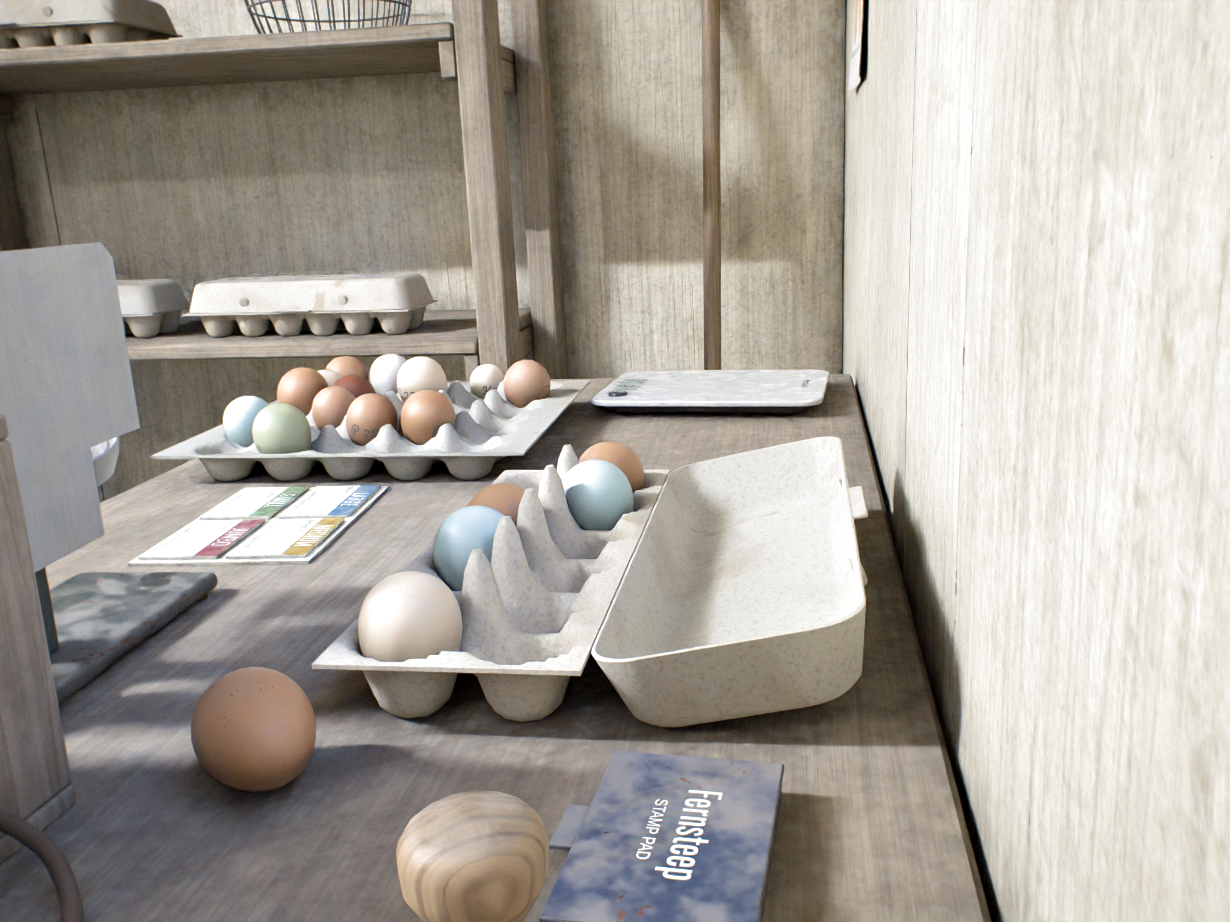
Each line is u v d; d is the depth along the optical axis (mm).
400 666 445
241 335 1494
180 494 856
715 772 392
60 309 529
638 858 345
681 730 454
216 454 867
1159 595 189
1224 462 160
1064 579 256
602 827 362
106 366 565
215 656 550
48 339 520
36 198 1766
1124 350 209
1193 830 174
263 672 424
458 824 235
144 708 498
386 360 1104
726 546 654
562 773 425
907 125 634
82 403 545
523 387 1024
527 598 535
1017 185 311
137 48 1329
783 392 1051
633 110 1586
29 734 396
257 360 1775
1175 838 182
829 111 1545
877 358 882
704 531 695
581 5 1562
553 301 1605
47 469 518
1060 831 263
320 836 392
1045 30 277
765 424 1003
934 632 508
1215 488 163
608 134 1600
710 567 625
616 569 545
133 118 1708
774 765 395
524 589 534
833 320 1615
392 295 1401
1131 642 205
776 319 1628
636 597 530
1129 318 205
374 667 447
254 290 1438
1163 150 187
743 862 341
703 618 552
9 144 1751
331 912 350
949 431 453
